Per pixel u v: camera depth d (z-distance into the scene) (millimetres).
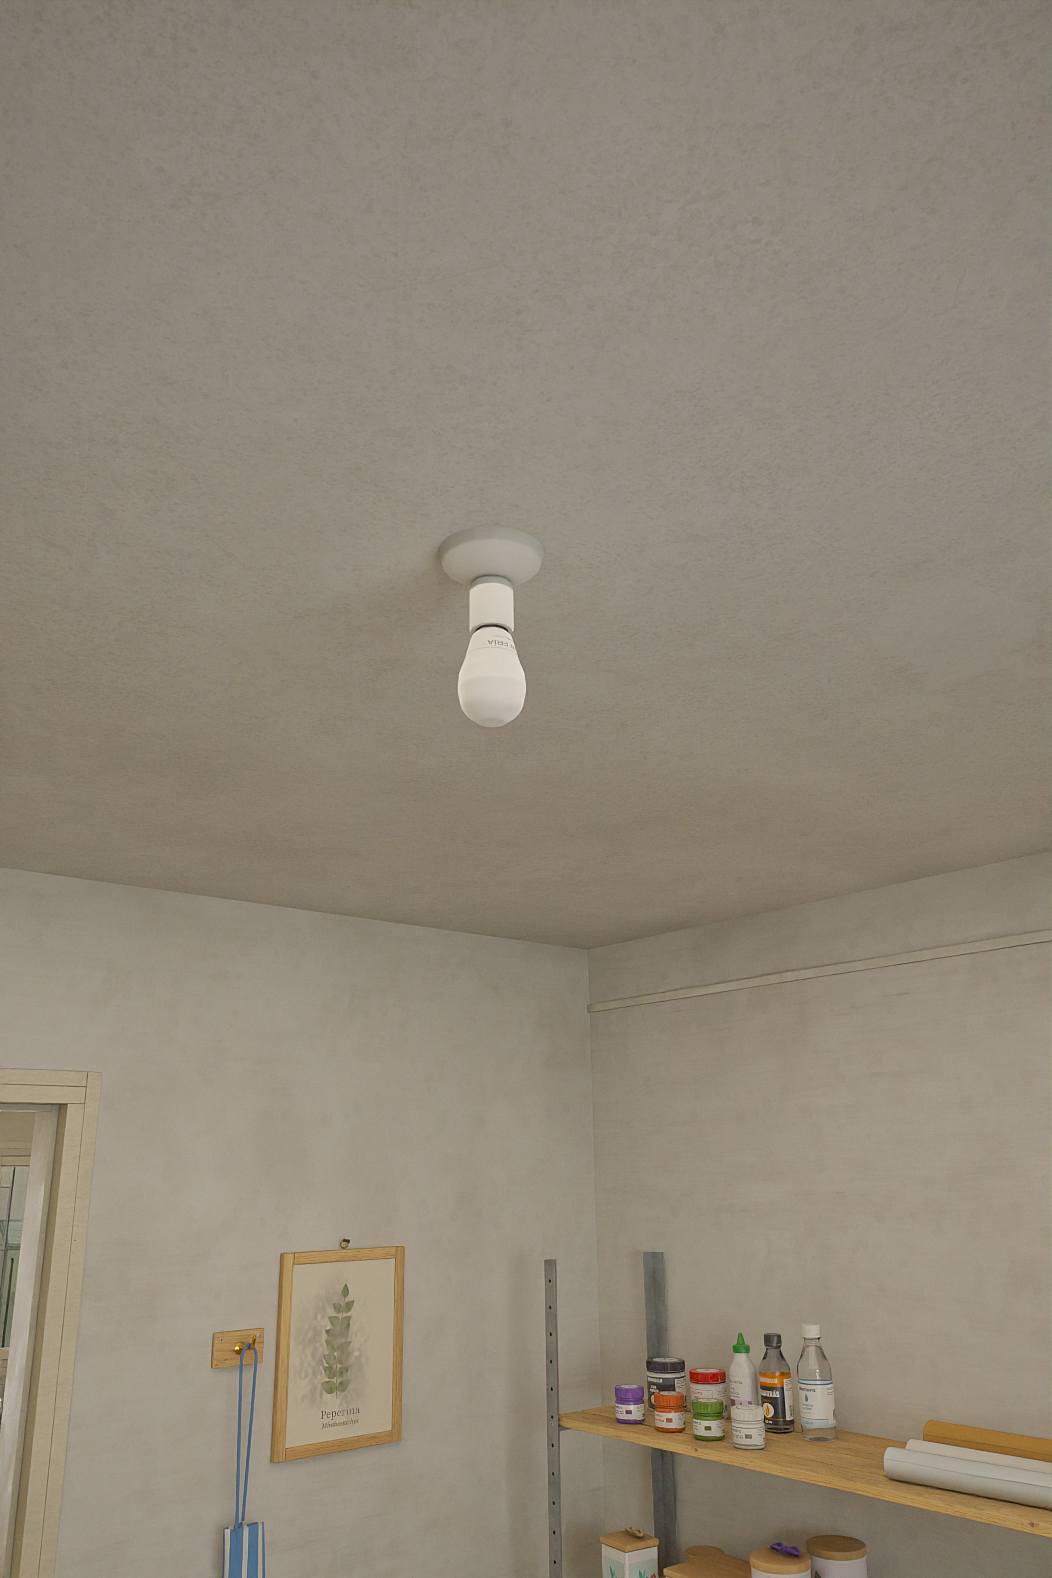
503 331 787
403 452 918
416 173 661
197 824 1888
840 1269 2284
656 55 593
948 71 604
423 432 893
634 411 872
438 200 680
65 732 1489
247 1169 2291
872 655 1295
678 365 822
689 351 808
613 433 897
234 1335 2182
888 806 1841
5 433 888
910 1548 2075
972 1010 2175
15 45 583
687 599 1161
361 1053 2516
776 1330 2370
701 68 600
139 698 1385
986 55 595
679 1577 2151
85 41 582
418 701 1405
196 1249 2190
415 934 2681
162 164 653
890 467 946
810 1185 2372
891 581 1131
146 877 2221
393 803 1793
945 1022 2212
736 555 1079
